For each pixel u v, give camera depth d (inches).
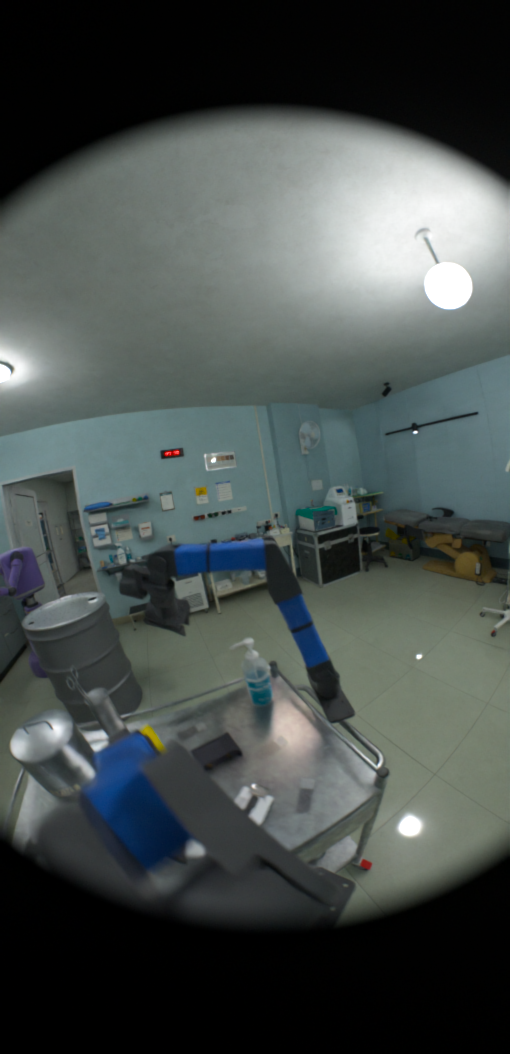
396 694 50.44
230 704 22.85
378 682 56.44
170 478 120.35
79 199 13.68
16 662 70.49
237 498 136.83
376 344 76.69
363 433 168.17
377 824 21.45
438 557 131.96
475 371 88.46
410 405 128.90
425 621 77.69
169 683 67.30
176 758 3.47
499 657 48.30
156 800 3.14
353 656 70.01
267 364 88.86
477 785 21.13
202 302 47.79
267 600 123.21
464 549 104.09
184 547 19.32
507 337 58.09
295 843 8.31
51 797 9.29
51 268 23.44
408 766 30.72
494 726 30.71
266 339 70.39
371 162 13.79
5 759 27.74
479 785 20.93
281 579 18.73
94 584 183.69
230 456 133.55
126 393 87.60
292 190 20.35
